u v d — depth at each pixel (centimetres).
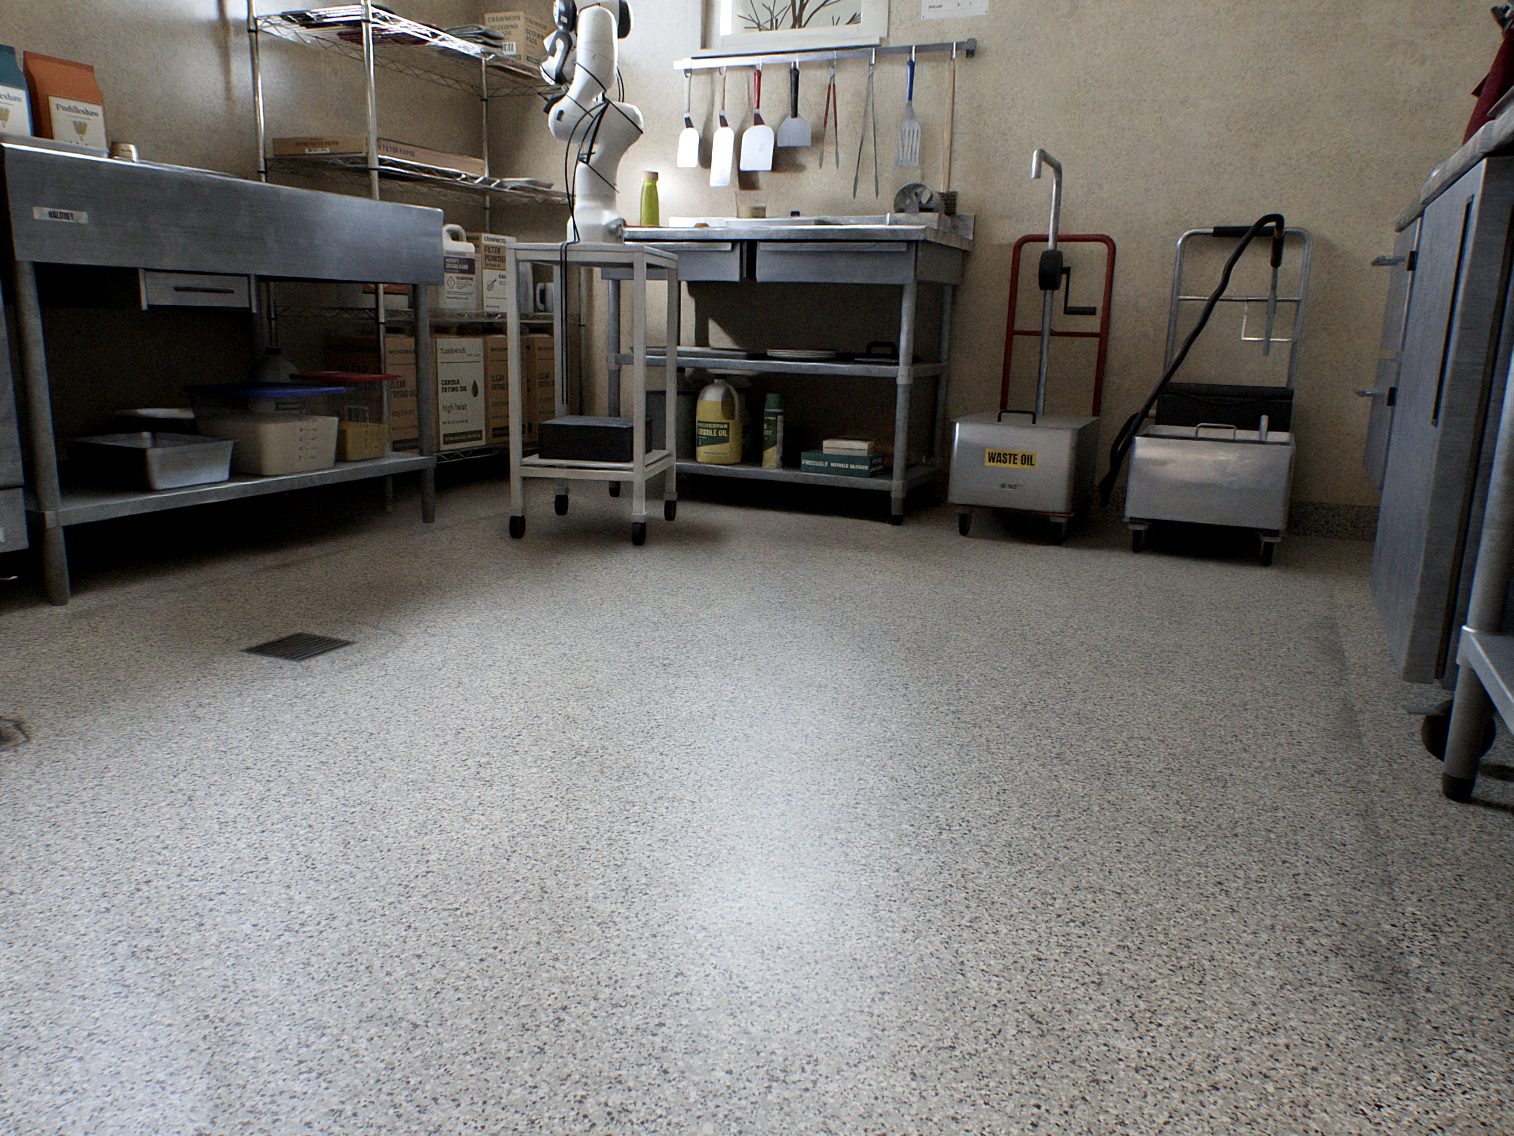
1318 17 334.3
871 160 394.2
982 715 187.1
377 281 305.0
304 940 115.5
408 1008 104.7
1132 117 358.9
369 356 353.6
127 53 315.9
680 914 122.3
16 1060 96.5
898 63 384.5
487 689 193.1
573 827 142.3
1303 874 135.6
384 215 304.7
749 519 362.7
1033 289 380.5
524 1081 95.3
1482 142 150.8
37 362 227.3
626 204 434.8
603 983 109.4
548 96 439.5
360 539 314.3
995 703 193.2
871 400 410.1
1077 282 374.5
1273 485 300.7
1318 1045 103.2
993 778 161.3
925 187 361.3
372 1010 104.3
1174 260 361.6
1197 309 361.6
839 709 188.0
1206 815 151.2
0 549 223.8
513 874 130.0
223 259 260.4
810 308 413.0
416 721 177.2
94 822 140.3
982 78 374.6
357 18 329.1
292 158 348.0
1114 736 179.3
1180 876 134.1
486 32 380.5
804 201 406.5
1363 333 344.5
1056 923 122.7
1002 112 374.1
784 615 246.6
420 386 331.6
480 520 347.8
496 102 449.2
